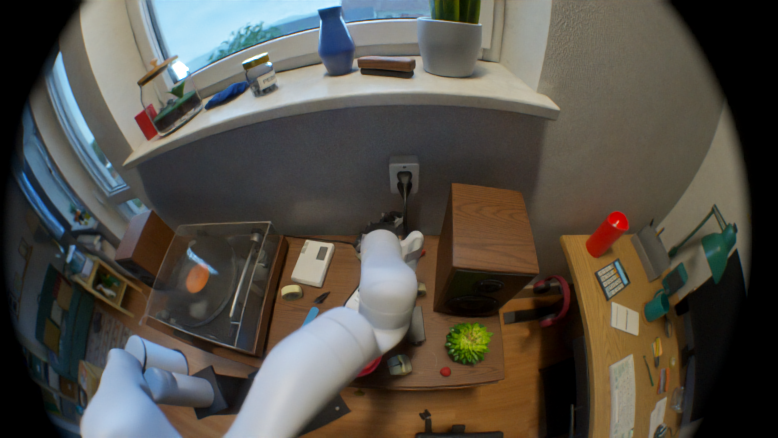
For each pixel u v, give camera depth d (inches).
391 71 14.01
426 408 37.38
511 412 33.67
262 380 5.78
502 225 15.20
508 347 42.07
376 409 38.19
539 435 28.63
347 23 16.02
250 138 18.30
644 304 16.36
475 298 16.96
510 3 11.15
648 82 6.91
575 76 10.61
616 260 20.49
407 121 16.90
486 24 13.80
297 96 13.99
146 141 17.92
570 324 38.68
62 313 29.64
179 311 20.04
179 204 26.31
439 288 19.17
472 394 37.70
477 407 35.89
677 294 14.43
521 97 12.15
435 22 10.63
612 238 18.55
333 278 25.13
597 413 11.62
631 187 17.55
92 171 24.91
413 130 17.54
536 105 11.89
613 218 19.18
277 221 28.74
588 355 16.41
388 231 16.99
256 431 4.50
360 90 13.22
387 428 35.64
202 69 17.26
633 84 8.21
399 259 13.15
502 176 20.48
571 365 33.27
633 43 5.11
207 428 33.41
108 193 31.70
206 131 14.73
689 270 12.40
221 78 18.63
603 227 19.68
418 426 35.31
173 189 23.66
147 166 19.79
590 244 22.29
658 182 15.06
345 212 26.65
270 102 14.20
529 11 9.37
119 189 31.32
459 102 12.92
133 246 17.87
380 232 16.54
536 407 32.85
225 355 20.40
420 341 19.46
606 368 14.27
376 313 10.12
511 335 43.46
